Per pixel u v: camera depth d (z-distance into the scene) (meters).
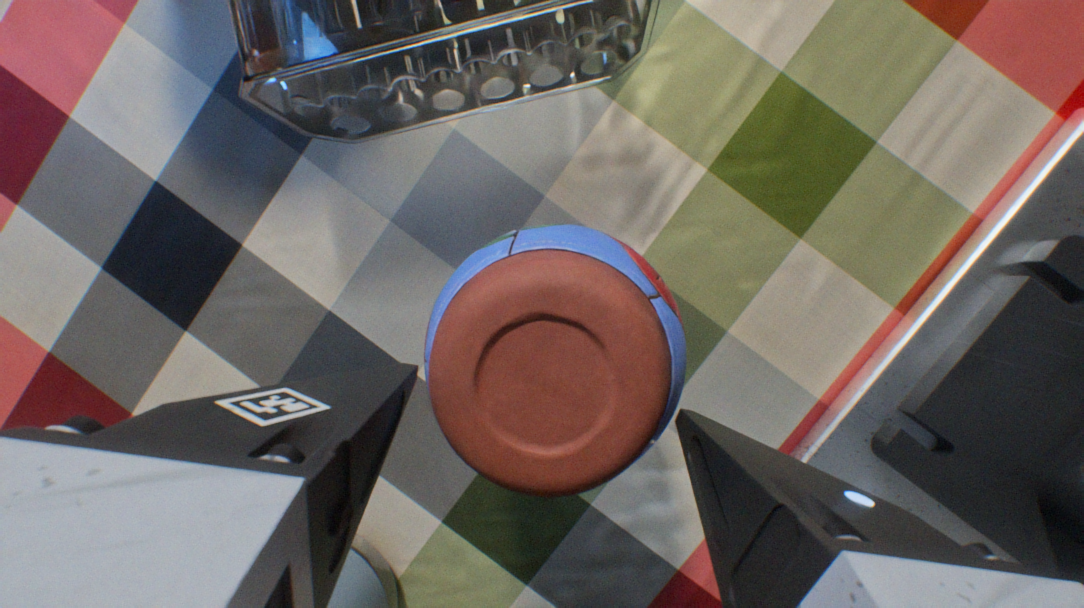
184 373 0.240
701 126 0.216
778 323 0.221
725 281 0.221
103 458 0.054
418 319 0.231
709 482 0.108
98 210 0.236
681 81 0.215
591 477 0.099
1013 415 0.195
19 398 0.246
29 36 0.232
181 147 0.231
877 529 0.078
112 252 0.237
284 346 0.236
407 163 0.225
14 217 0.239
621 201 0.221
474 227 0.226
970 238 0.210
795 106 0.213
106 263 0.238
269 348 0.236
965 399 0.196
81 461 0.053
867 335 0.219
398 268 0.229
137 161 0.233
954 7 0.206
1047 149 0.204
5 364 0.245
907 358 0.206
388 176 0.226
